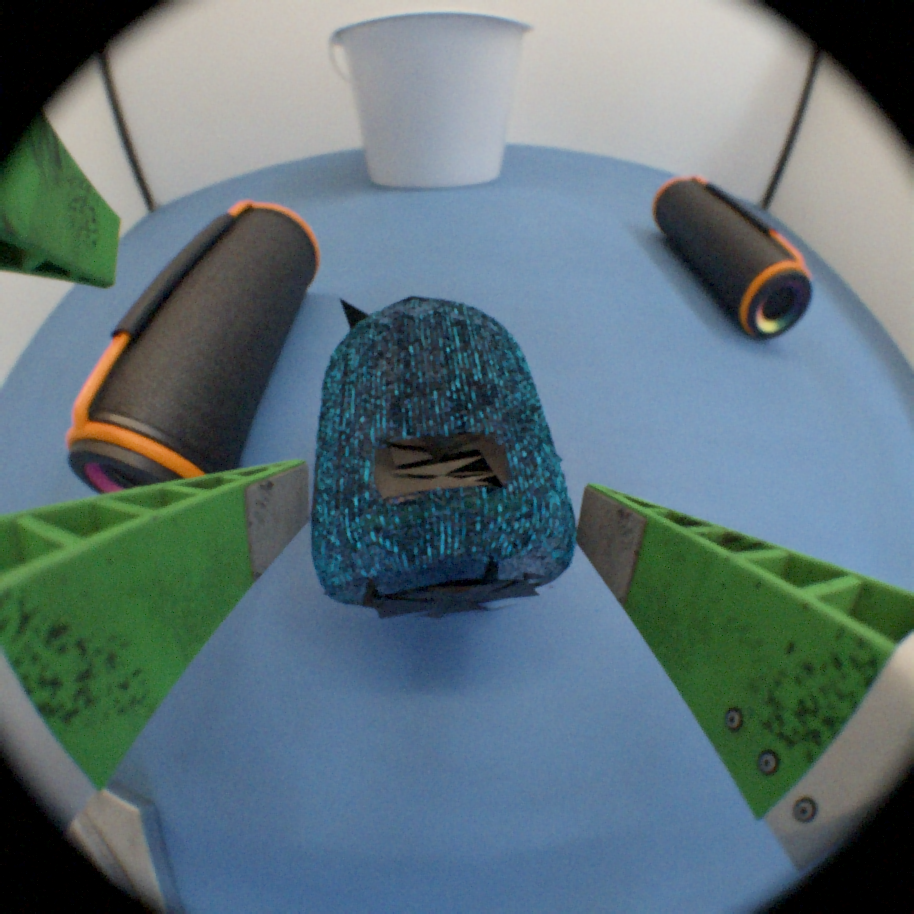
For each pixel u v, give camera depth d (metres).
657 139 0.568
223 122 0.458
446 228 0.338
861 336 0.329
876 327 0.373
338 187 0.439
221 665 0.134
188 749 0.107
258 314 0.168
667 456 0.198
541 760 0.119
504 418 0.105
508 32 0.219
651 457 0.197
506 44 0.235
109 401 0.099
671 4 0.222
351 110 0.521
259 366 0.174
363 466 0.090
